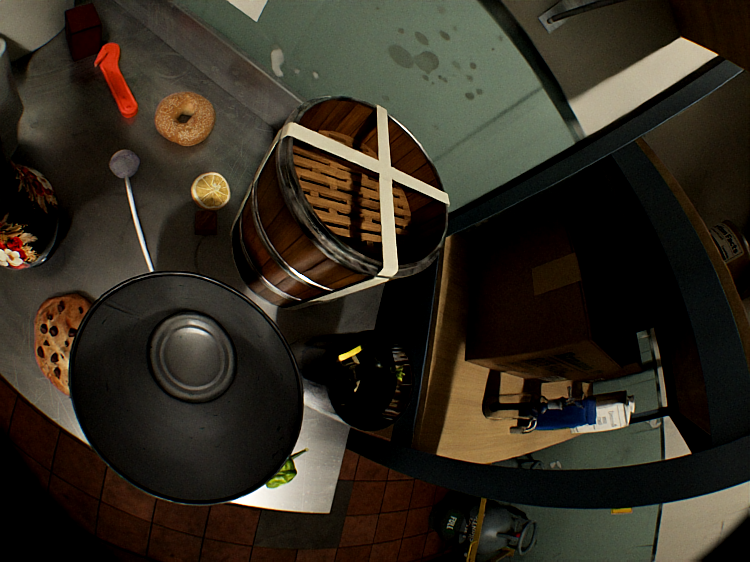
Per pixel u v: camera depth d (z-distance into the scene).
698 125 0.252
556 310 0.302
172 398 0.139
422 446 0.239
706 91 0.179
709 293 0.117
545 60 0.274
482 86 0.319
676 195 0.186
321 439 0.221
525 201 0.448
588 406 0.300
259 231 0.182
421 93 0.343
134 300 0.080
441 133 0.384
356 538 0.562
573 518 0.522
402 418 0.280
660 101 0.256
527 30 0.253
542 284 0.344
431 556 0.619
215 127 0.308
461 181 0.443
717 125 0.235
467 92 0.330
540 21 0.238
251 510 0.443
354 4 0.265
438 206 0.255
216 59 0.299
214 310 0.160
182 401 0.147
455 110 0.352
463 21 0.263
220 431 0.105
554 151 0.364
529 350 0.294
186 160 0.262
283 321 0.272
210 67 0.309
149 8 0.226
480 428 0.310
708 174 0.299
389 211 0.187
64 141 0.136
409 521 0.746
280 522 0.466
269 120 0.372
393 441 0.261
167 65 0.272
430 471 0.197
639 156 0.244
